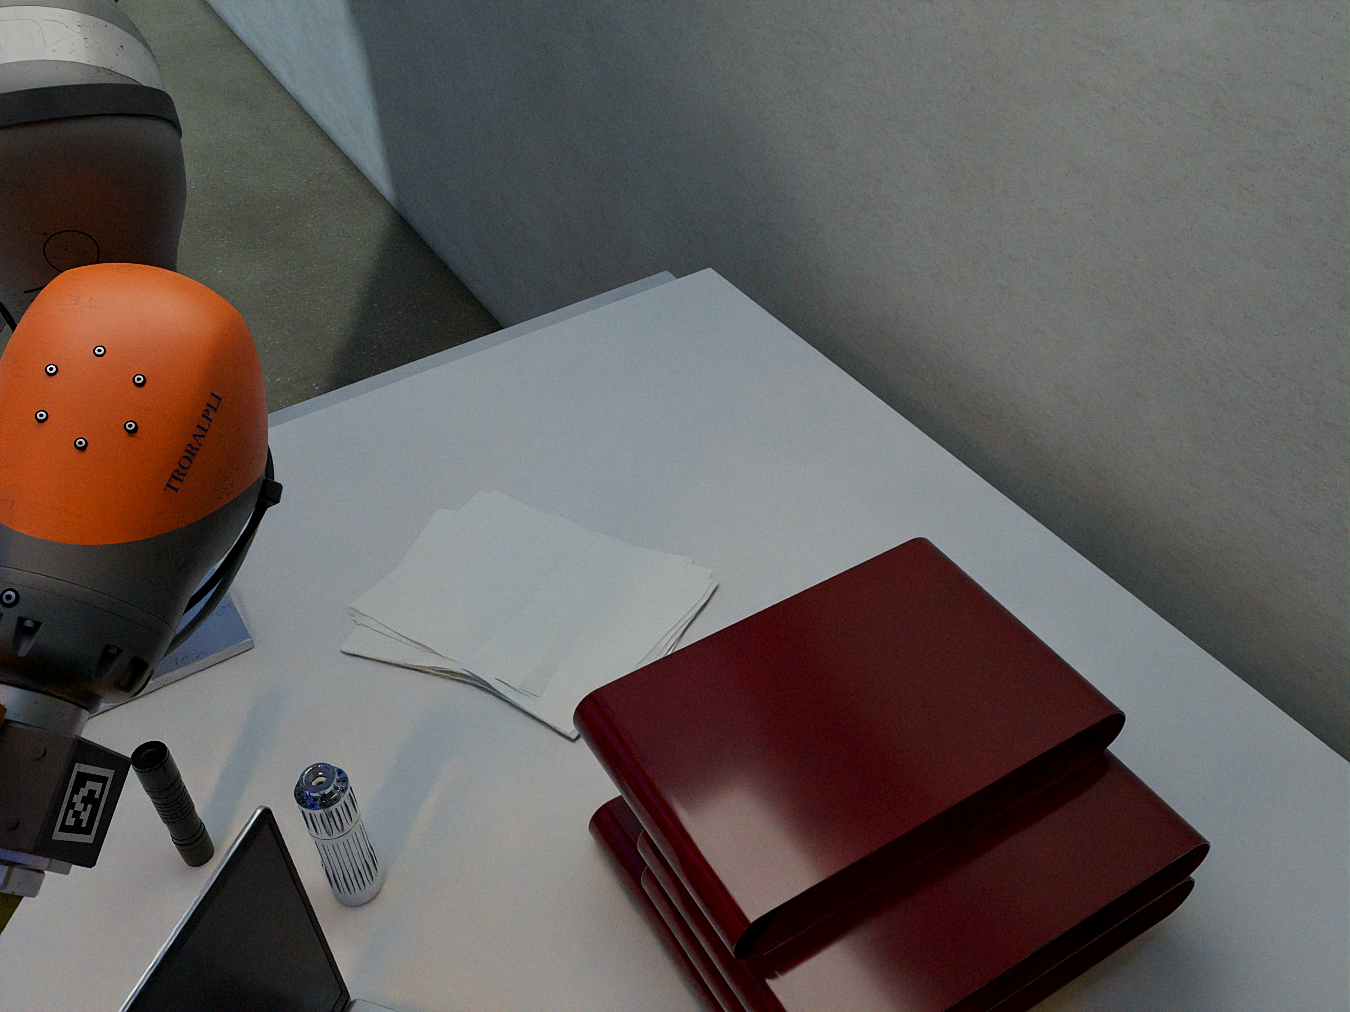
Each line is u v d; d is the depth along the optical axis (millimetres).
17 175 622
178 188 684
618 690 921
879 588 987
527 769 1095
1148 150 1106
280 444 1452
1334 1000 914
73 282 593
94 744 560
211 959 747
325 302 3052
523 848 1036
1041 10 1154
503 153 2512
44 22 629
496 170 2584
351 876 976
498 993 943
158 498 577
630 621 1209
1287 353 1058
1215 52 1011
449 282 3098
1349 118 933
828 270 1629
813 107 1524
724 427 1443
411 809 1069
